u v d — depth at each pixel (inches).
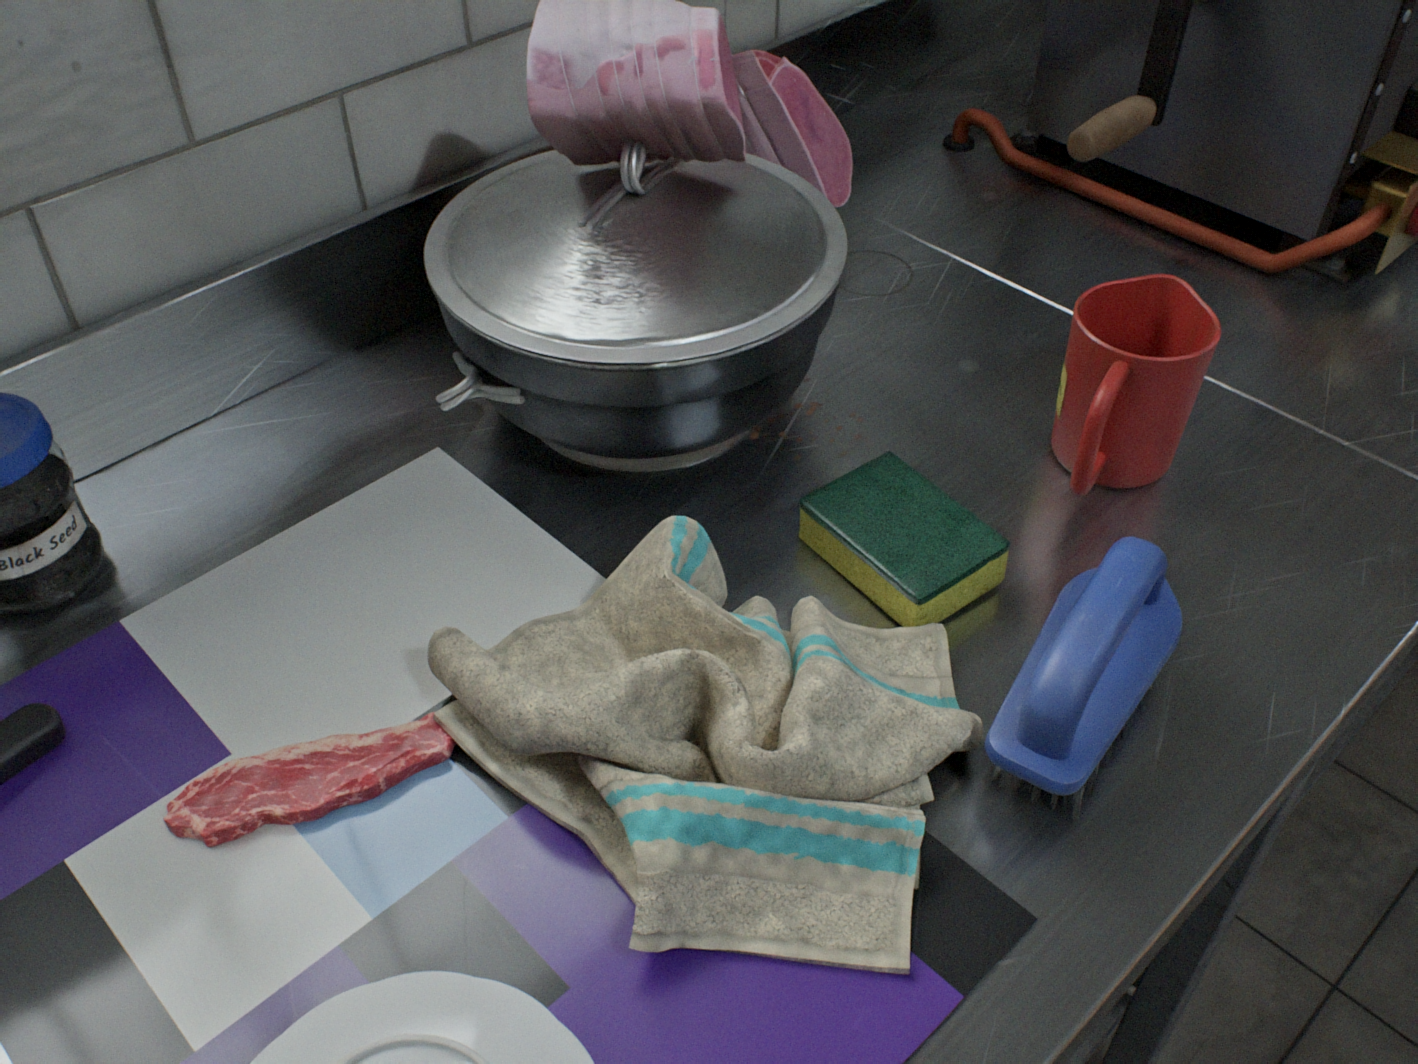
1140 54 37.78
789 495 30.69
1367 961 58.82
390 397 33.56
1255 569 28.80
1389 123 36.50
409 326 35.93
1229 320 35.96
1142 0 36.94
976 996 21.49
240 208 31.25
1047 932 22.34
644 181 29.60
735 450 31.92
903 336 35.47
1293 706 25.95
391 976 21.73
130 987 21.60
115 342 30.06
